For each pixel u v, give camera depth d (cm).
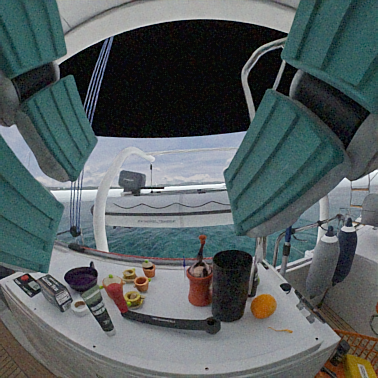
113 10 29.8
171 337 20.0
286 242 46.3
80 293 30.3
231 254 34.2
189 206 148.8
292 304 22.7
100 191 95.5
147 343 17.2
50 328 11.9
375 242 36.1
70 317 17.9
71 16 24.1
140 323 24.0
